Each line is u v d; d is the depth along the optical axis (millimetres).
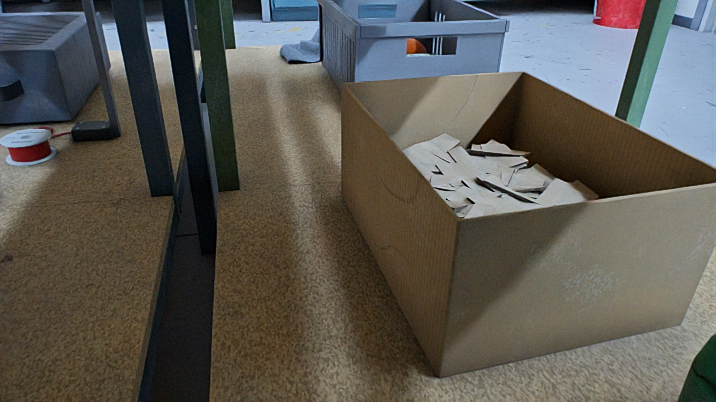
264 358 466
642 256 444
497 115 735
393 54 963
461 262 389
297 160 826
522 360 469
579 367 463
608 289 453
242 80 1193
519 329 446
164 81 1177
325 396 431
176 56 697
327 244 624
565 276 429
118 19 602
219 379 445
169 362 655
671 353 479
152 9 2783
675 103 1568
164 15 669
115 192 726
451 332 424
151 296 537
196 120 744
